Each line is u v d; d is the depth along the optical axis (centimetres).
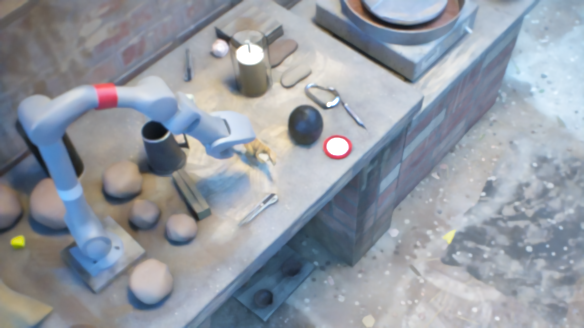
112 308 138.7
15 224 148.4
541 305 230.0
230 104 170.5
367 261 236.3
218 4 187.6
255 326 220.9
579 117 278.3
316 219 224.7
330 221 217.5
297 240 239.5
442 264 237.2
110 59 165.5
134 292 135.2
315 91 174.4
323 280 231.3
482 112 271.4
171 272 143.9
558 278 236.0
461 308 228.2
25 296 135.5
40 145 105.0
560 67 293.8
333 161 162.4
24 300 133.1
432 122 220.6
